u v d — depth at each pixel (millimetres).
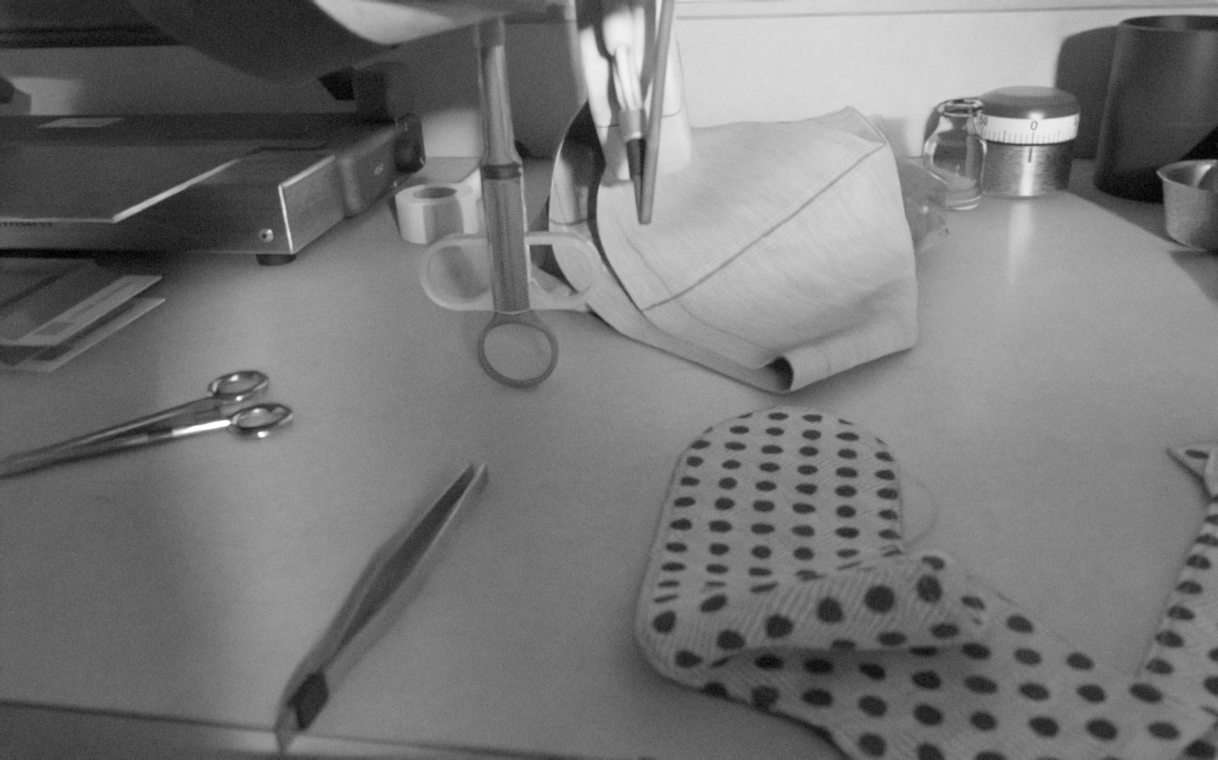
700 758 243
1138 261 535
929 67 722
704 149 550
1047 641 269
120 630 295
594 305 480
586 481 358
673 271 487
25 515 353
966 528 323
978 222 605
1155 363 425
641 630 264
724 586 274
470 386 432
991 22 703
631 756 244
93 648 288
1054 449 365
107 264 601
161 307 533
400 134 692
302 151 628
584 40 394
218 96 821
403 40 290
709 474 351
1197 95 592
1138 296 491
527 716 257
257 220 570
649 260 490
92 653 286
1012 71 715
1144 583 295
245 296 542
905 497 341
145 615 300
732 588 265
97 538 338
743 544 314
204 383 445
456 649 281
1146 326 459
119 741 270
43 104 850
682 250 489
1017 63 712
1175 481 343
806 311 477
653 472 362
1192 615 276
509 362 452
